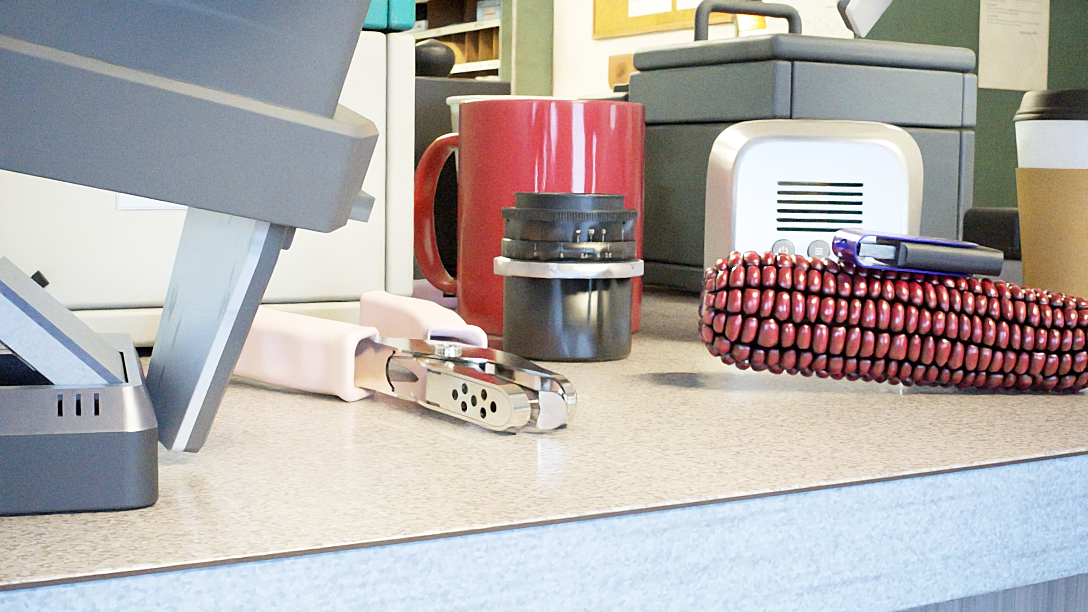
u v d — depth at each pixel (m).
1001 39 3.154
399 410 0.419
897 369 0.464
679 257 0.811
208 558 0.259
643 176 0.628
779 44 0.735
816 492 0.330
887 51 0.771
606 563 0.302
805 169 0.578
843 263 0.467
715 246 0.605
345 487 0.317
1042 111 0.614
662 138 0.821
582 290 0.525
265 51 0.296
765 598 0.325
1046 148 0.614
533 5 6.028
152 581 0.253
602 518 0.300
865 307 0.457
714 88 0.778
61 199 0.500
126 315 0.514
